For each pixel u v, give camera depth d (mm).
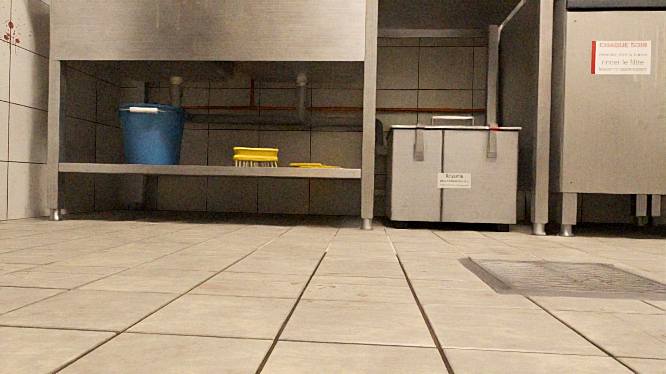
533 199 1452
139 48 1527
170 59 1519
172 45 1518
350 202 2147
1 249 924
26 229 1287
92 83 2003
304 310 532
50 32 1557
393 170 1539
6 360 367
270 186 2176
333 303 566
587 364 387
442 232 1474
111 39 1534
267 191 2177
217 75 1871
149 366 362
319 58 1480
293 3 1486
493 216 1514
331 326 475
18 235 1151
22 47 1591
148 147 1639
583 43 1374
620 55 1365
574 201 1414
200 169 1518
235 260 859
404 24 2046
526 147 1695
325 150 2155
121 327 456
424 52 2118
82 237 1141
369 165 1475
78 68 1903
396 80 2128
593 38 1372
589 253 1077
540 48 1432
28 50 1620
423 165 1531
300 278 711
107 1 1535
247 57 1499
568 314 541
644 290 663
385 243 1162
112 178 2180
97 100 2043
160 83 2216
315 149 2159
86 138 1969
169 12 1518
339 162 2150
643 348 430
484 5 1812
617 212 2054
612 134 1369
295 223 1678
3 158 1519
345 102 2147
